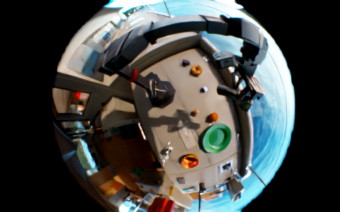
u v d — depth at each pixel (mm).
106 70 84
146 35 59
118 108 743
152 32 60
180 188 440
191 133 458
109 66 82
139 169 1520
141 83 252
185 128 468
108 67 84
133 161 1681
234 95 179
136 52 79
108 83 517
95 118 910
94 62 304
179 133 473
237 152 358
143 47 79
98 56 341
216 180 367
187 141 457
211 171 398
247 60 67
